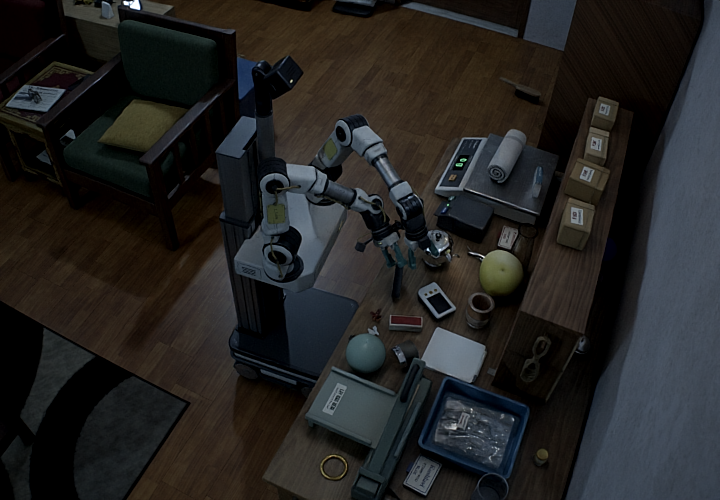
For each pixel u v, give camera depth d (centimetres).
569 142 258.3
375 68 434.6
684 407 100.1
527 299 166.2
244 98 347.3
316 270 212.4
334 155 208.7
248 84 353.0
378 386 182.7
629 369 154.8
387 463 169.1
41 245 324.4
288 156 372.8
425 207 241.4
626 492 114.1
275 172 178.1
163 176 302.4
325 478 172.4
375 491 160.3
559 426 183.3
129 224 335.5
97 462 247.8
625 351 168.2
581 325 161.0
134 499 239.3
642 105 231.6
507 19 474.3
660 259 163.8
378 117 398.6
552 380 178.0
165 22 314.2
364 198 191.9
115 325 293.3
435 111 404.3
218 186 355.4
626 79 227.6
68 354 280.9
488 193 233.8
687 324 116.8
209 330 293.3
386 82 423.9
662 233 172.6
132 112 313.7
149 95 336.1
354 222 339.6
